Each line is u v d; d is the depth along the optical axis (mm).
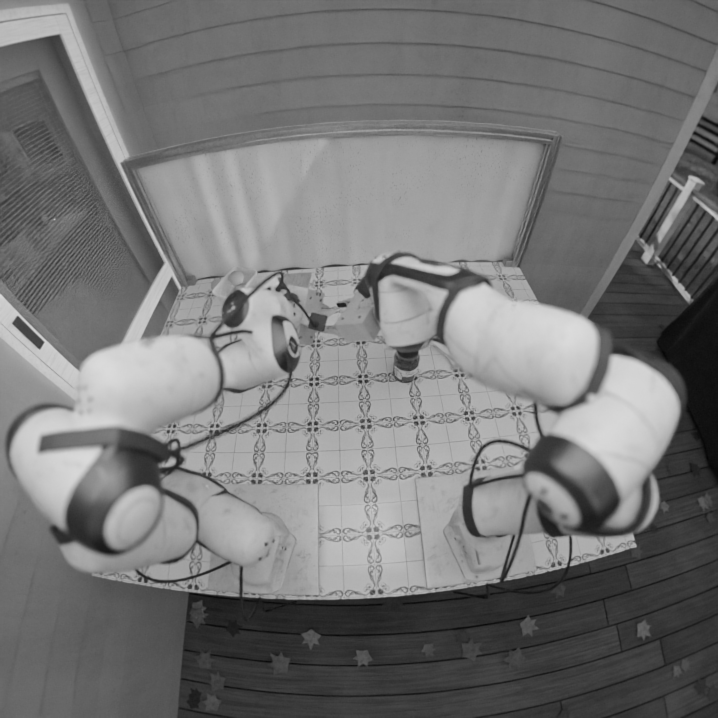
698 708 826
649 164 1299
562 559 748
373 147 1070
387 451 977
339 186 1196
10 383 635
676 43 823
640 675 998
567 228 1674
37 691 484
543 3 823
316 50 1011
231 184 1142
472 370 374
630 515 274
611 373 280
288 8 873
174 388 334
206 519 497
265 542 506
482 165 1135
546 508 261
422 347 593
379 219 1316
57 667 572
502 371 324
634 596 1235
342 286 1419
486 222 1343
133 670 854
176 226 1255
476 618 1285
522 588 1376
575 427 265
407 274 473
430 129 985
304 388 1118
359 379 1134
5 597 502
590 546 759
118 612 880
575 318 283
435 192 1235
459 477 908
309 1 859
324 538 826
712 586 1171
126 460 253
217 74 1045
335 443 997
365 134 989
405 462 954
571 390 275
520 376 305
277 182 1164
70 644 643
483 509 504
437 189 1224
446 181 1192
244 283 1433
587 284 2025
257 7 860
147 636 992
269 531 524
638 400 252
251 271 1362
